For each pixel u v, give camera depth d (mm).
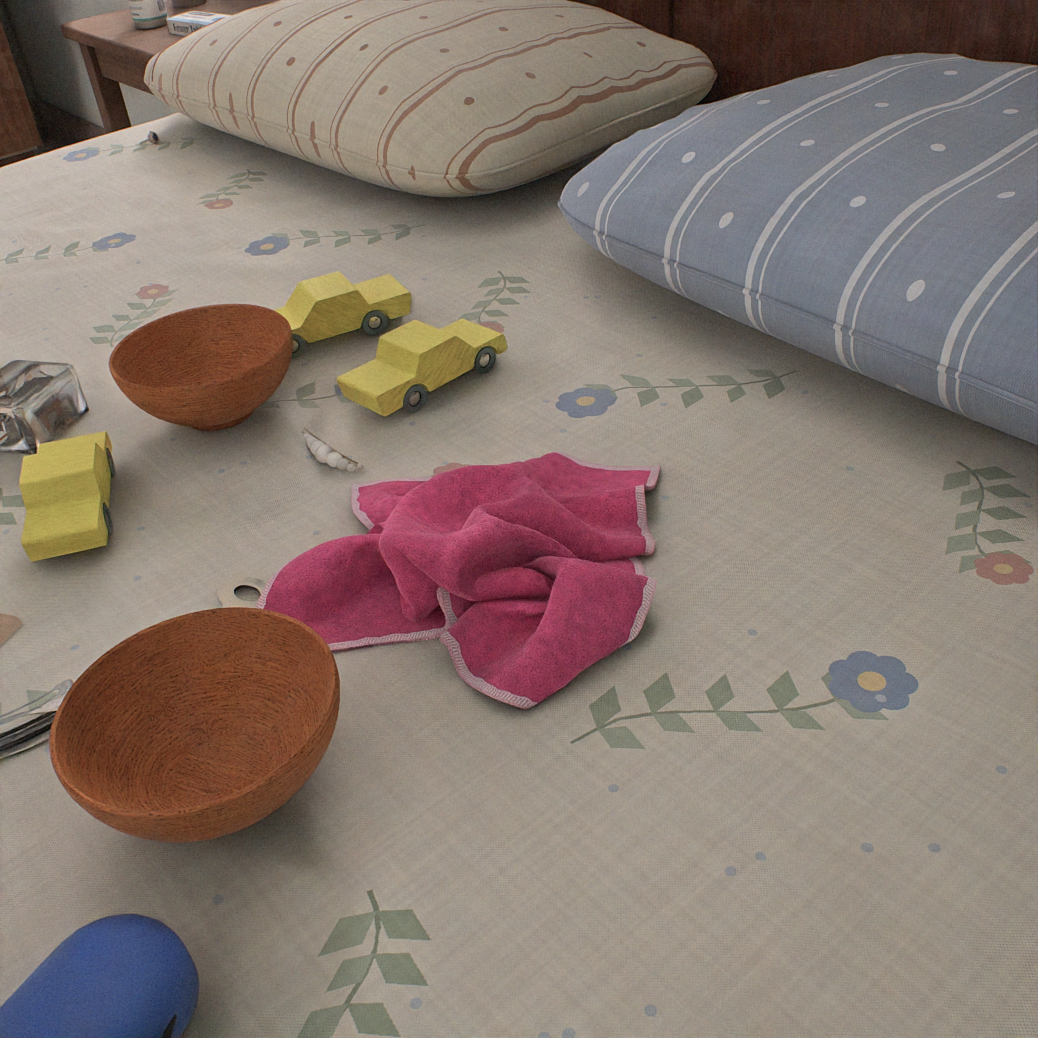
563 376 780
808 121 784
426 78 1016
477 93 1000
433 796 490
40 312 956
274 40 1146
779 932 421
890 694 515
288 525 663
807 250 699
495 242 983
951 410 659
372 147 1007
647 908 436
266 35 1157
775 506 638
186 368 790
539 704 529
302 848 473
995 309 609
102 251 1046
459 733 518
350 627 582
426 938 434
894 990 400
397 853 467
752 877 442
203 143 1280
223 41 1195
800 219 711
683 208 773
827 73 896
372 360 765
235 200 1124
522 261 940
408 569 567
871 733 497
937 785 470
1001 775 470
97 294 974
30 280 1014
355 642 571
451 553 553
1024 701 503
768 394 737
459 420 741
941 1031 388
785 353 780
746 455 682
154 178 1197
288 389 796
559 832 469
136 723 508
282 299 925
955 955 409
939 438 679
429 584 566
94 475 658
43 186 1217
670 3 1245
